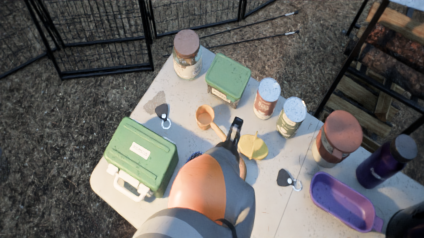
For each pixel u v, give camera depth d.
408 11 1.615
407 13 1.609
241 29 2.164
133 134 0.933
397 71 1.402
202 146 1.015
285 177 0.967
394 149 0.791
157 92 1.097
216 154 0.599
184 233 0.367
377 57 1.423
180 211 0.401
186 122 1.050
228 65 1.039
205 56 1.161
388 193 0.956
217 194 0.505
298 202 0.943
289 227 0.913
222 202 0.505
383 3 1.159
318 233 0.907
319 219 0.923
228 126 1.045
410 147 0.784
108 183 0.964
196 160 0.558
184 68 1.053
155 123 1.048
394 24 1.523
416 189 0.961
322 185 0.960
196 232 0.379
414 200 0.947
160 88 1.104
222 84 1.009
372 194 0.954
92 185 0.962
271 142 1.022
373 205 0.896
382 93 1.698
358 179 0.962
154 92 1.097
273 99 0.963
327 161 0.934
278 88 0.979
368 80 1.448
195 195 0.495
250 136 1.002
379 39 1.481
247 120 1.054
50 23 1.898
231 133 0.766
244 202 0.520
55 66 1.896
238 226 0.460
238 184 0.536
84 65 2.036
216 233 0.409
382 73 1.440
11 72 1.991
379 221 0.880
